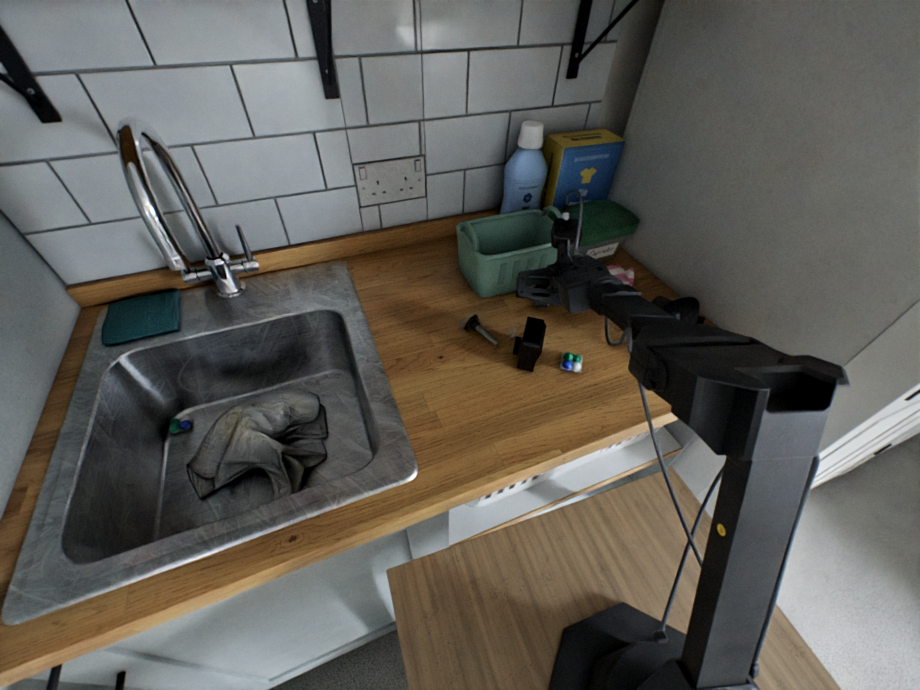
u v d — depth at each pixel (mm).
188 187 643
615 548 547
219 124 648
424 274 852
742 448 244
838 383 230
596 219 845
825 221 559
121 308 737
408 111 742
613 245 862
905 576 1276
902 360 520
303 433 757
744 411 242
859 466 1542
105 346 684
